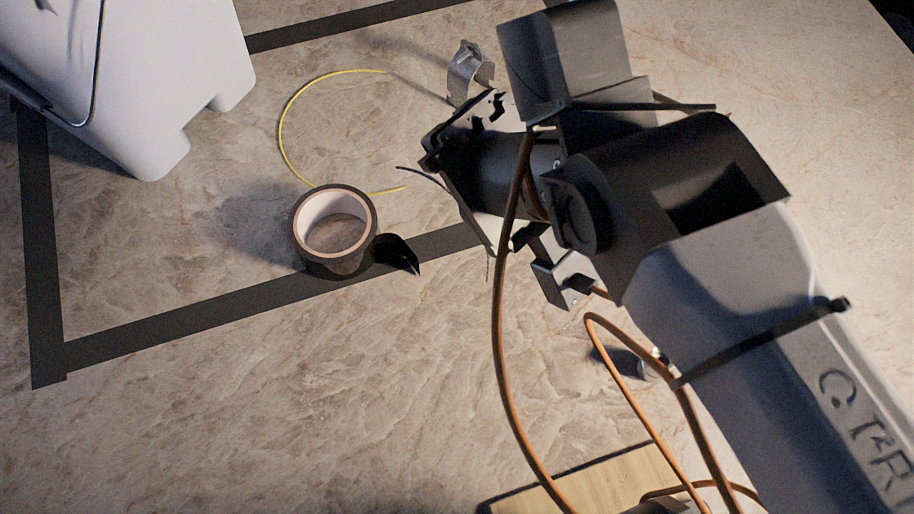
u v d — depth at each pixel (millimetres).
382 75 849
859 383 222
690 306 243
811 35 883
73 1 547
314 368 680
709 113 287
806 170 789
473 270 729
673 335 262
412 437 650
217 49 737
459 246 742
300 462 639
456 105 822
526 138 320
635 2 907
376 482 632
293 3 904
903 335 699
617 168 267
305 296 715
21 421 655
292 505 622
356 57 862
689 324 247
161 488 628
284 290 718
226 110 819
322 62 858
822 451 213
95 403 663
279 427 654
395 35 879
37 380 673
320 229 751
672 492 484
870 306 713
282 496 626
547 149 356
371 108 826
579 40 305
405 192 773
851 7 905
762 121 820
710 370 247
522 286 721
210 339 693
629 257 266
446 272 728
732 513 260
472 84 844
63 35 557
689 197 264
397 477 634
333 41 874
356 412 661
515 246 454
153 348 689
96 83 570
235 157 793
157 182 777
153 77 675
